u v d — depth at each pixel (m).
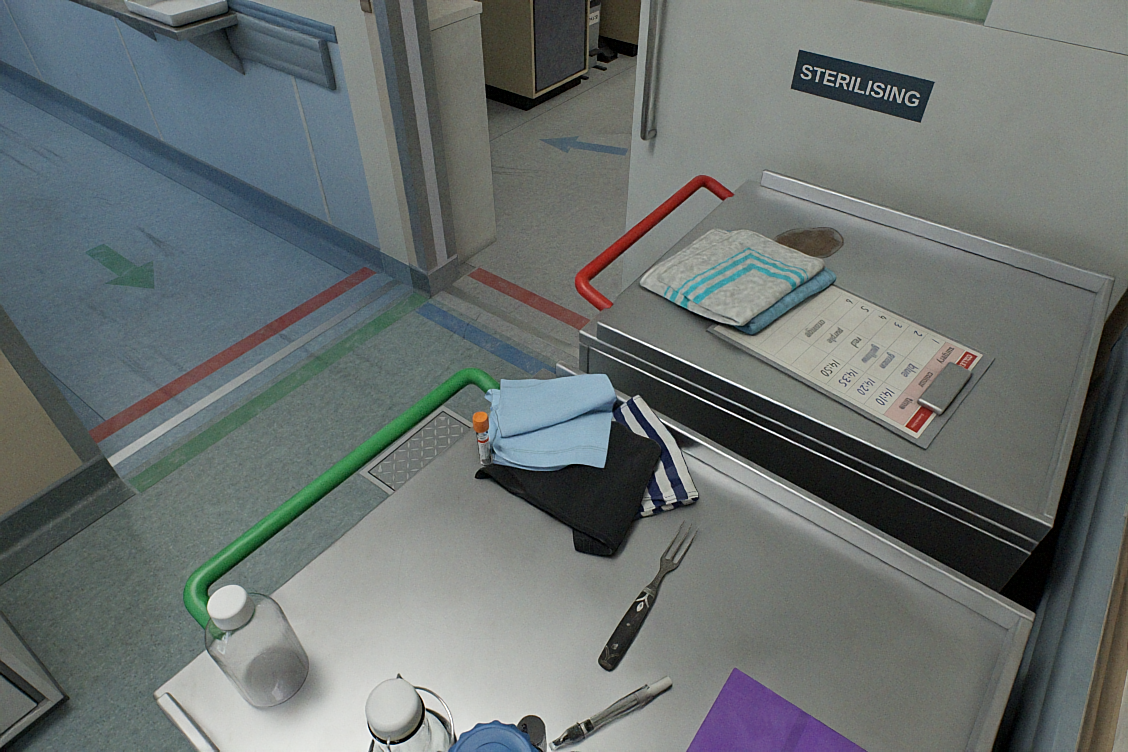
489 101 3.928
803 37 1.246
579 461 0.785
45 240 2.890
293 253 2.829
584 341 0.997
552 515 0.766
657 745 0.597
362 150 2.377
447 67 2.292
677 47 1.402
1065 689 0.643
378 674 0.639
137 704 1.549
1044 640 0.755
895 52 1.170
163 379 2.298
